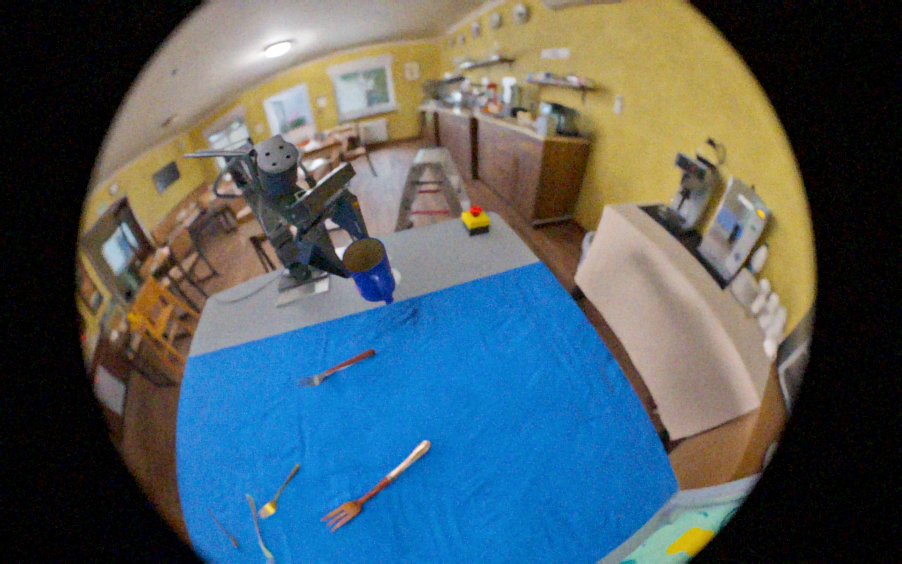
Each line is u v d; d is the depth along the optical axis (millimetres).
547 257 1754
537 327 480
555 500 231
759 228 262
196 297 1694
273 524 166
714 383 384
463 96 2696
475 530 212
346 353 461
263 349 461
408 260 658
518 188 1961
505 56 1701
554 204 1837
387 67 3552
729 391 296
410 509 244
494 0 1237
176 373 986
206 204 2324
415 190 1414
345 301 565
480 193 2576
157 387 796
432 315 522
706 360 446
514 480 272
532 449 307
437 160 1341
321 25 1344
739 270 507
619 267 930
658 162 923
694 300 518
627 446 264
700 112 430
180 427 238
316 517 208
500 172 2171
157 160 1451
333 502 239
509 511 232
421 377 421
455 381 412
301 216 245
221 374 394
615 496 200
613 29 570
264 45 1145
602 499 205
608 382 367
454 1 1343
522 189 1902
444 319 513
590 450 282
